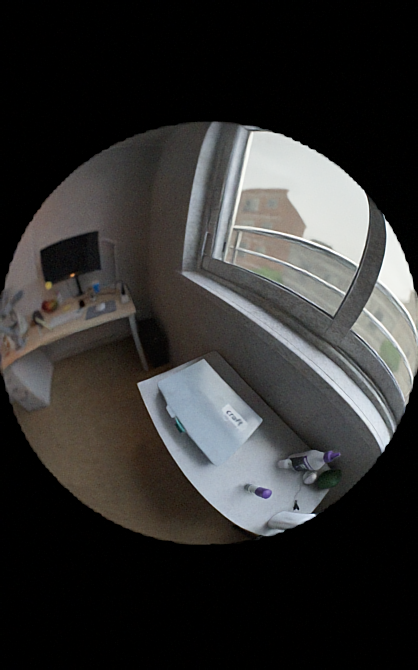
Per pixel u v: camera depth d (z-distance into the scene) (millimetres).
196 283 498
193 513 308
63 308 603
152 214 752
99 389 899
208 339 594
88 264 626
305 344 290
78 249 506
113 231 733
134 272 1120
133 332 855
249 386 430
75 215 388
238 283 493
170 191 461
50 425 386
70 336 953
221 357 520
